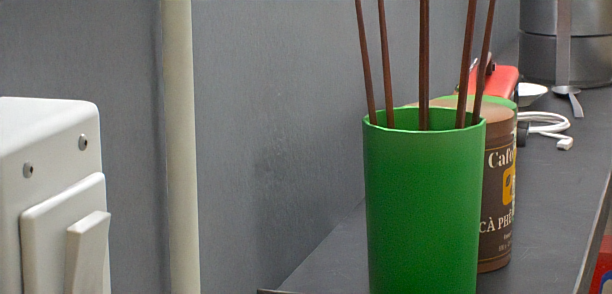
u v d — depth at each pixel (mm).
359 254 1033
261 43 903
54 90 613
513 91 1225
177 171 732
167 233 757
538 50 1713
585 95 1659
